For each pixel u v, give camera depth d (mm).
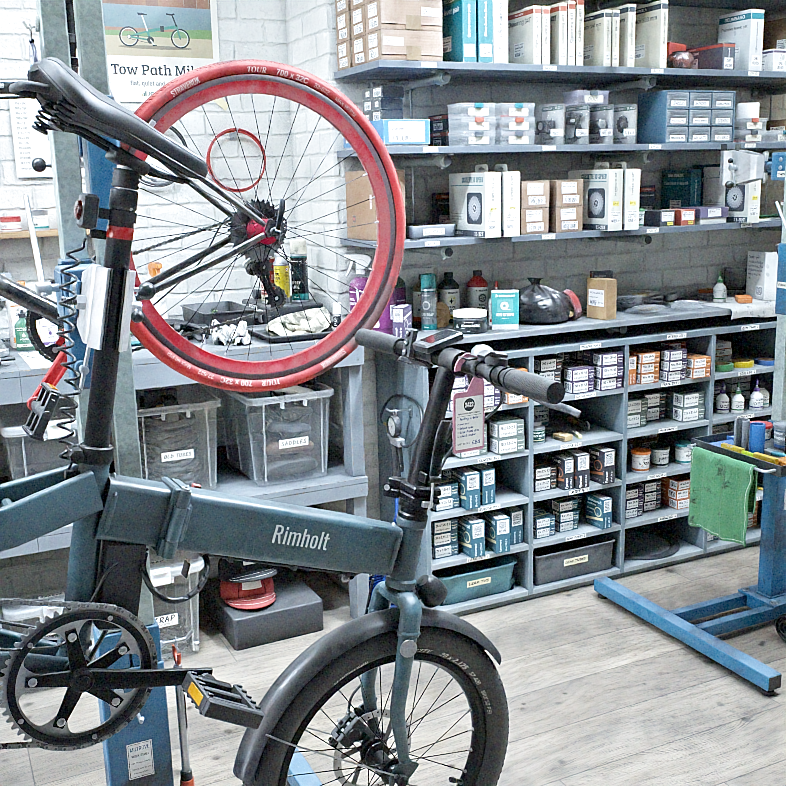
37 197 3123
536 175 3488
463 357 1561
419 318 3291
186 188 3319
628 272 3740
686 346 3627
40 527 1302
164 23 3190
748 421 2882
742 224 3492
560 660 2944
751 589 3231
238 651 3055
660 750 2472
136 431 1687
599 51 3141
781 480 3083
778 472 2688
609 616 3228
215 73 1965
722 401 3648
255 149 3398
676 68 3248
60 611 2795
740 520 2783
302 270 3264
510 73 3074
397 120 2855
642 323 3353
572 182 3162
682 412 3532
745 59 3392
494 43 2948
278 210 2009
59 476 1374
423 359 1717
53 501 1309
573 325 3230
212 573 3612
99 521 1367
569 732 2563
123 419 1674
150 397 3049
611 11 3105
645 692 2750
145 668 1410
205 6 3236
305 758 2478
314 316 3125
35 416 1782
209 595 3267
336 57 3096
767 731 2543
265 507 1493
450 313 3332
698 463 2910
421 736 2562
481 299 3367
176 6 3197
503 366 1531
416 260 3343
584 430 3470
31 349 2920
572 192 3169
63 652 1389
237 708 1331
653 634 3094
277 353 2908
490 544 3276
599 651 2993
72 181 1570
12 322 2942
